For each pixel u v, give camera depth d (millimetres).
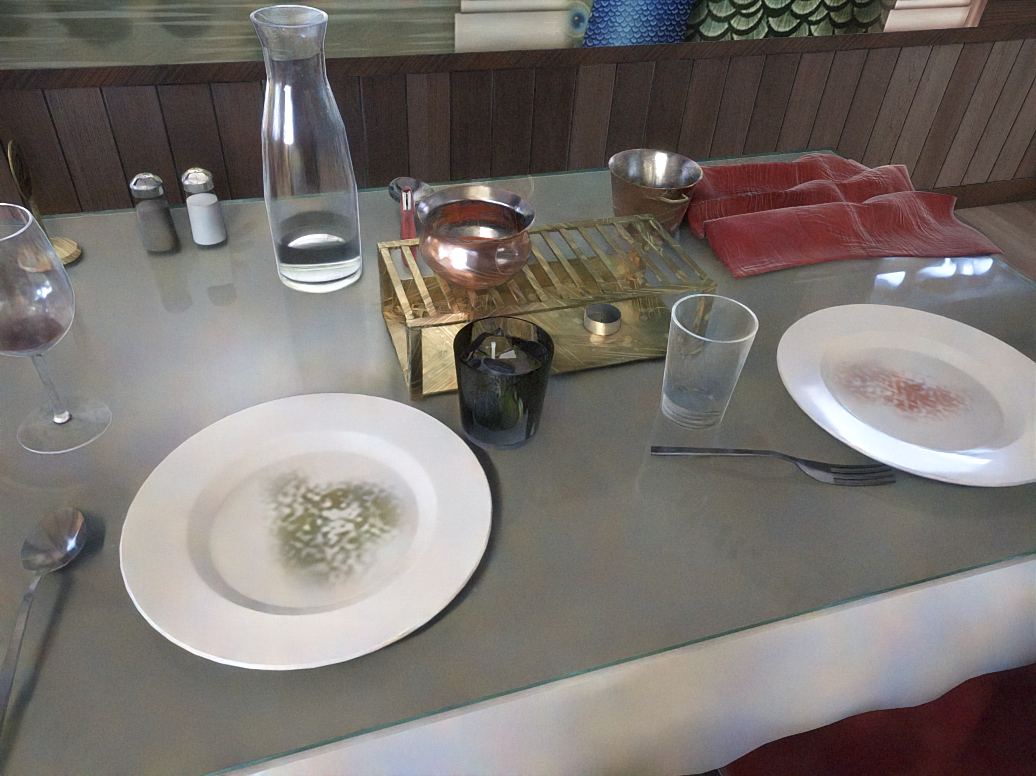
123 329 808
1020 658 750
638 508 658
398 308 836
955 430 738
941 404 766
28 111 1758
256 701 513
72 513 603
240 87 1858
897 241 1027
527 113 2115
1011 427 739
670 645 560
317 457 667
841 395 769
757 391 786
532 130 2152
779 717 664
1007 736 817
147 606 529
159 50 1762
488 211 767
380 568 583
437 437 671
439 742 516
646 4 2034
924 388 785
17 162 821
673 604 587
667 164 1004
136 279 879
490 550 616
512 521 640
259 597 559
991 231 2723
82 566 585
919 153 2628
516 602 581
